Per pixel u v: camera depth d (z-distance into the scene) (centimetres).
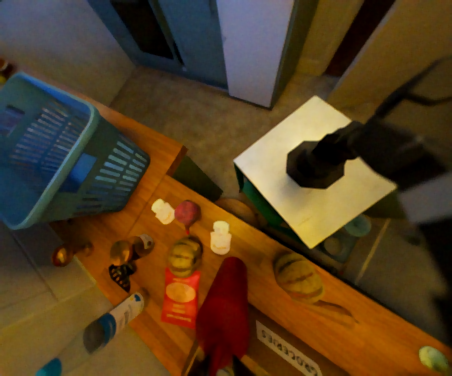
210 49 115.1
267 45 89.2
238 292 20.3
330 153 36.9
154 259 39.9
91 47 156.0
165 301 35.7
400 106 10.7
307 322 29.4
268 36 84.8
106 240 45.0
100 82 176.7
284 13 72.4
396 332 26.1
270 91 118.1
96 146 29.3
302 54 126.9
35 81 34.7
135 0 103.3
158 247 40.4
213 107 155.4
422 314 57.6
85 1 137.9
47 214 27.3
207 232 38.0
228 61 113.8
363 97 112.1
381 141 9.9
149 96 182.0
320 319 29.0
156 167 46.2
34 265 38.2
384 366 25.6
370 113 117.5
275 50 89.4
